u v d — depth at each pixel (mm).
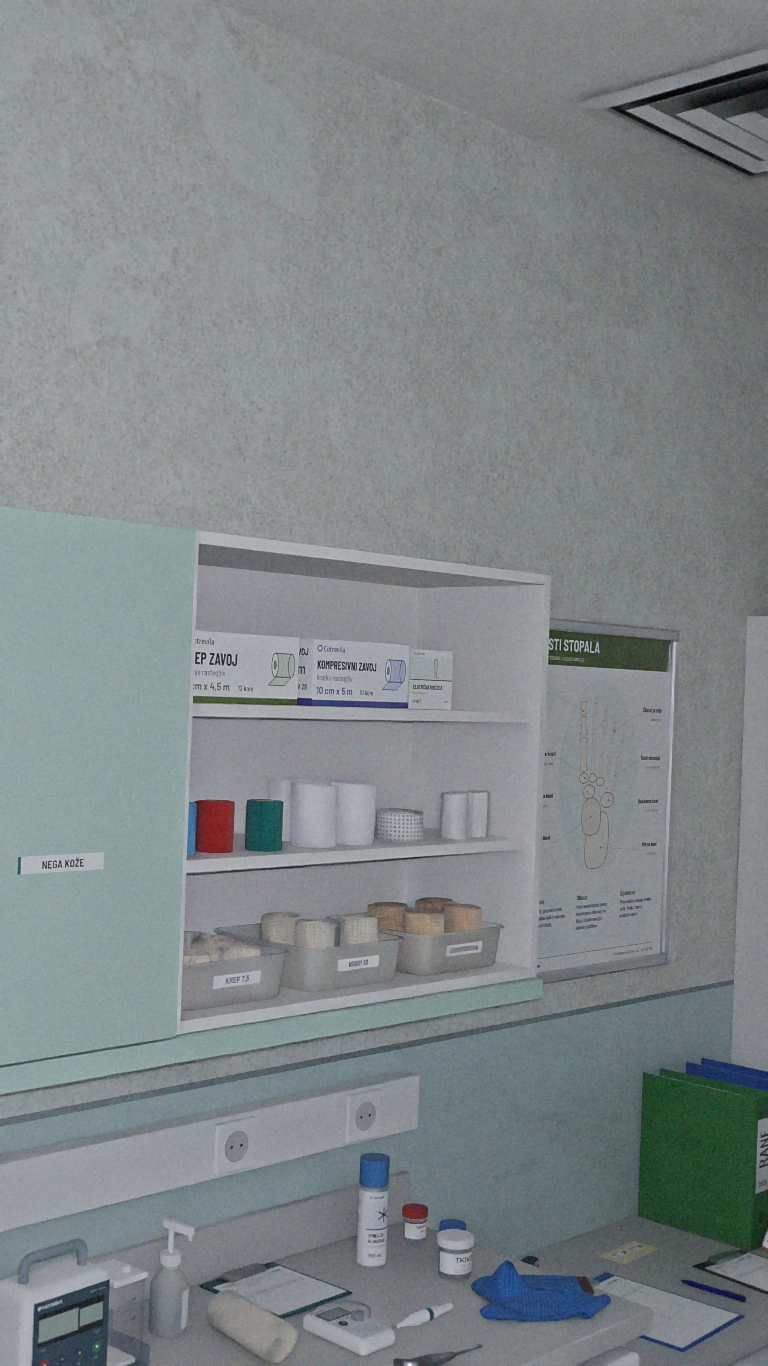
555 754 3266
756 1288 3082
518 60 2773
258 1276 2638
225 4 2591
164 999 2149
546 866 3253
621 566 3424
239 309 2642
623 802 3439
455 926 2706
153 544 2117
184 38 2547
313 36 2704
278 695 2405
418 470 2961
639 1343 2806
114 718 2079
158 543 2123
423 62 2798
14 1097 2367
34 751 1992
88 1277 2184
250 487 2669
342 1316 2428
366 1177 2710
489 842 2683
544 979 3241
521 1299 2565
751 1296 3050
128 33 2469
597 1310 2539
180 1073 2591
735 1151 3332
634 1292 3035
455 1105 3077
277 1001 2357
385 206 2883
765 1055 3715
